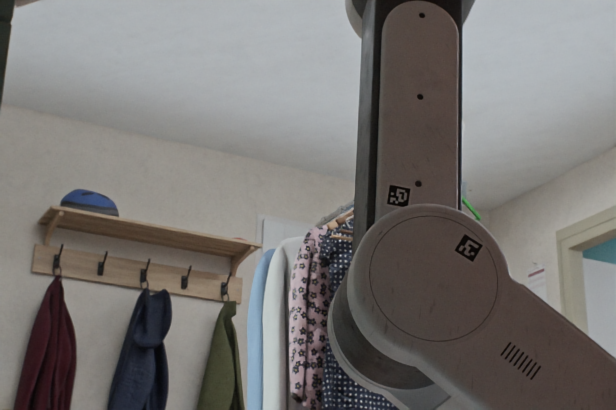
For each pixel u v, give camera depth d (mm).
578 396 980
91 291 4697
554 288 5327
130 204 4920
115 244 4822
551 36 4152
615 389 987
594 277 5437
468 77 4480
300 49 4280
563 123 4882
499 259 1020
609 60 4324
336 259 3180
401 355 995
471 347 985
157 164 5054
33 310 4546
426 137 1097
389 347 992
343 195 5515
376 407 3077
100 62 4409
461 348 983
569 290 5207
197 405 4681
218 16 4053
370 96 1131
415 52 1132
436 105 1112
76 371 4551
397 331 982
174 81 4556
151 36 4202
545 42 4197
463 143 5107
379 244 1011
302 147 5181
